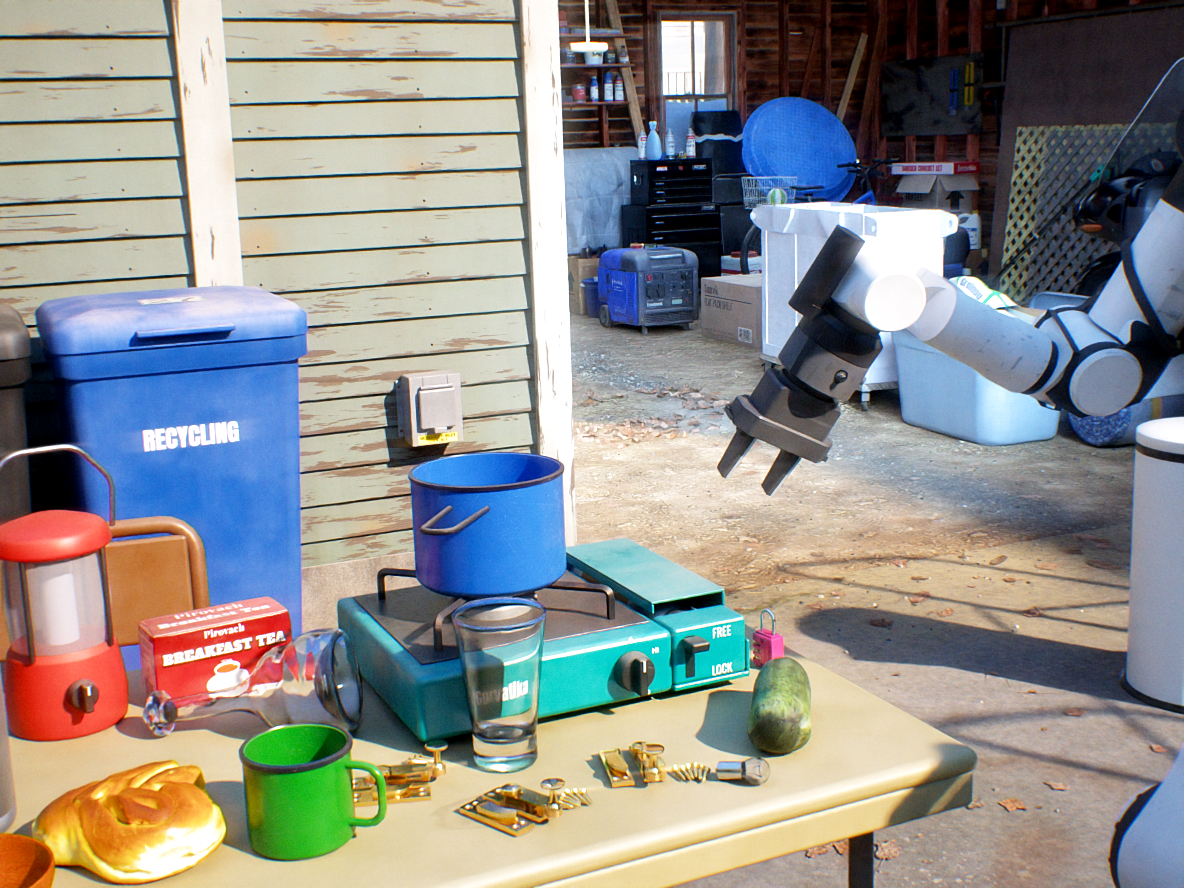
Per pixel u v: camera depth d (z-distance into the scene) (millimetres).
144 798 1113
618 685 1364
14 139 3127
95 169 3204
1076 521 4636
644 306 9218
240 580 2906
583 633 1374
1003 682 3324
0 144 3116
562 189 3627
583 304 10378
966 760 1266
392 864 1103
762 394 1527
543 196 3610
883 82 12011
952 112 11145
